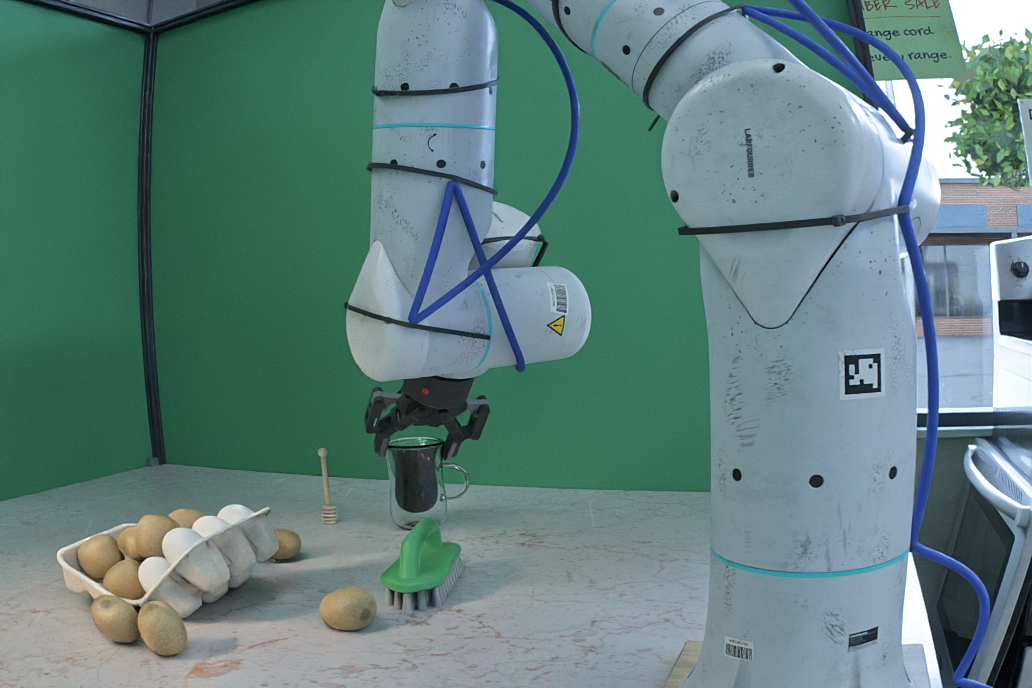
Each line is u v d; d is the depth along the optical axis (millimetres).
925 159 480
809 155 381
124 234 1446
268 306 1397
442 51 628
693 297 1140
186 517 755
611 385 1193
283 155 1362
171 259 1474
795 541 418
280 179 1368
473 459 1282
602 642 639
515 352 736
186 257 1459
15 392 1202
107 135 1384
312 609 733
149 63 1445
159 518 710
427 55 628
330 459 1378
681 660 562
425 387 913
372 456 1347
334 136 1322
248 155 1390
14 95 1161
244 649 630
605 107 1158
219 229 1425
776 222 394
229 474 1412
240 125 1392
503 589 785
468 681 574
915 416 431
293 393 1393
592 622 686
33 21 1171
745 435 435
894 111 427
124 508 1138
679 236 1139
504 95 1211
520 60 1196
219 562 677
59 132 1271
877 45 457
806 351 408
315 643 649
